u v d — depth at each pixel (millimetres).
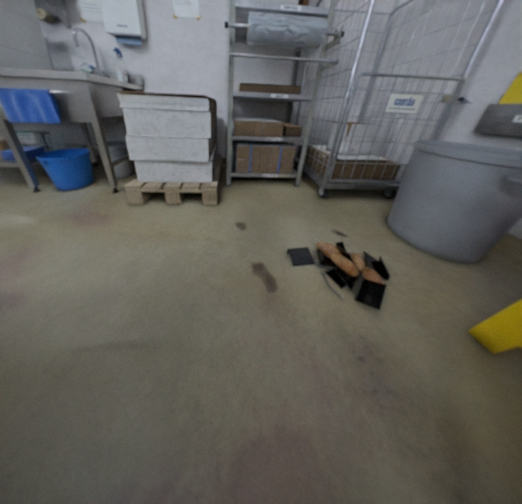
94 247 779
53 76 924
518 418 383
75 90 981
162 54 1486
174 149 1046
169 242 827
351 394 405
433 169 763
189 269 695
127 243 809
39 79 950
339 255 682
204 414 370
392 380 430
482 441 354
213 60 1527
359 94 1659
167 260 731
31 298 570
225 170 1795
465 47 964
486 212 674
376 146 1621
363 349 484
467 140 1006
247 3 995
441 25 1139
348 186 1204
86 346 464
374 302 572
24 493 289
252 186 1457
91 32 1399
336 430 359
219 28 1440
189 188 1097
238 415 371
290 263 744
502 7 886
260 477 310
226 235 888
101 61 1479
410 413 383
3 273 646
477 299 631
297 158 1781
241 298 598
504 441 355
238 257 761
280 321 539
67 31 1387
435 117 1164
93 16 1359
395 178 1349
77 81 965
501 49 886
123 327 507
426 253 832
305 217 1068
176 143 1034
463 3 1034
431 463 329
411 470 322
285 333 510
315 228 973
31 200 1113
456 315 577
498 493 305
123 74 1412
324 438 349
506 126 837
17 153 1094
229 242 843
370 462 327
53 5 1249
